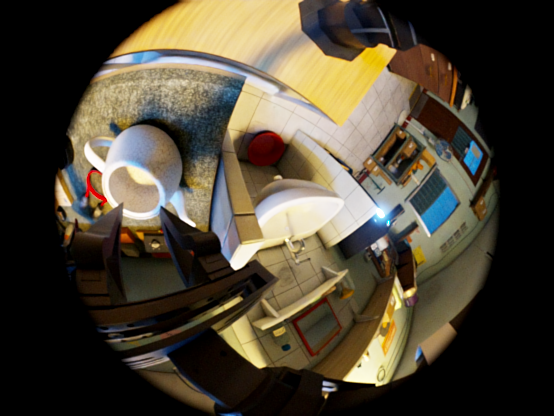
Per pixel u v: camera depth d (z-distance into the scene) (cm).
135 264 25.2
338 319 47.8
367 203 61.4
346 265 83.0
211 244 7.1
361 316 47.3
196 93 9.9
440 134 77.2
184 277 6.9
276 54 13.2
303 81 19.7
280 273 57.8
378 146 178.5
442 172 91.8
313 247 80.2
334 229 79.2
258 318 37.8
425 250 119.0
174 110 10.0
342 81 20.7
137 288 20.0
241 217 14.6
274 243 62.3
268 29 7.8
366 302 63.4
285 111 87.5
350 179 70.0
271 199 37.1
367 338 27.1
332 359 24.2
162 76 5.4
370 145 167.1
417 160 119.7
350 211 70.3
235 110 72.8
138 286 20.9
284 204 35.9
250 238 13.3
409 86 69.9
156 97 7.1
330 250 86.7
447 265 63.8
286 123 97.3
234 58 11.8
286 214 70.4
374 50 10.4
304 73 18.0
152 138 8.1
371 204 59.4
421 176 134.1
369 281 80.9
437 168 101.5
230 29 6.1
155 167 8.8
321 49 12.6
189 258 8.4
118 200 8.1
